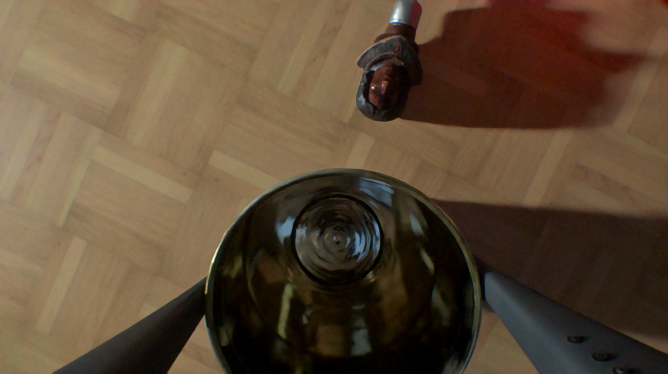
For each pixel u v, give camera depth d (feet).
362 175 0.519
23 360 1.081
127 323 1.068
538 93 1.013
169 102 1.041
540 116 1.016
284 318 0.763
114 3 1.035
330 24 1.022
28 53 1.047
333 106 1.030
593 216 1.022
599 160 1.016
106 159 1.052
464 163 1.026
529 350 0.393
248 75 1.033
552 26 1.006
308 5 1.021
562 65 1.009
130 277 1.063
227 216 1.049
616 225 1.021
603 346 0.323
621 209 1.019
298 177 0.520
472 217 1.031
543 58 1.010
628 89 1.006
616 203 1.019
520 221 1.028
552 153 1.018
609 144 1.013
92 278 1.066
